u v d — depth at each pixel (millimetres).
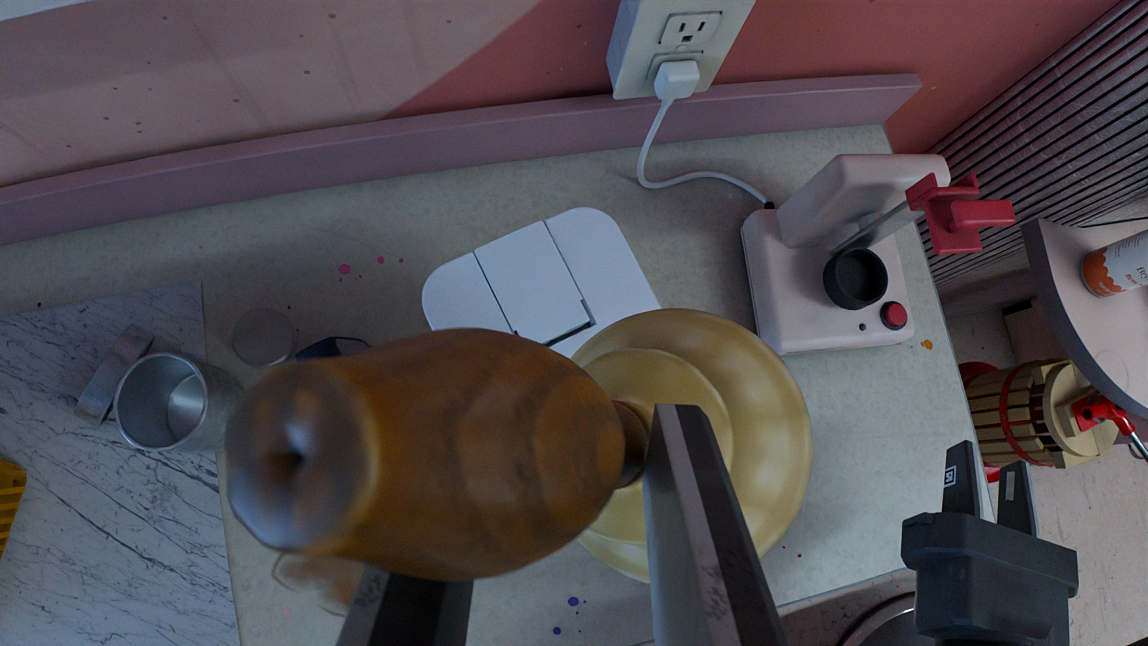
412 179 524
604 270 309
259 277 490
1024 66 569
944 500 394
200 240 489
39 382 447
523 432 51
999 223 339
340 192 513
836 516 511
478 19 386
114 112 383
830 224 465
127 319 467
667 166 557
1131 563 1464
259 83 397
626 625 471
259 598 440
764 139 577
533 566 472
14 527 422
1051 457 1049
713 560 72
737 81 521
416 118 461
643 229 541
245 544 447
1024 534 351
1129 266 593
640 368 140
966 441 396
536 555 59
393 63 411
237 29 343
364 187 517
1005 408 1108
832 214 447
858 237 452
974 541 341
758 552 172
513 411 51
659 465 98
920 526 362
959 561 342
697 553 73
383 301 499
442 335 55
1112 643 1411
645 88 442
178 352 468
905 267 569
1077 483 1488
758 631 63
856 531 510
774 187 567
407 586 65
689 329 182
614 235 314
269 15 340
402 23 374
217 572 439
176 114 405
